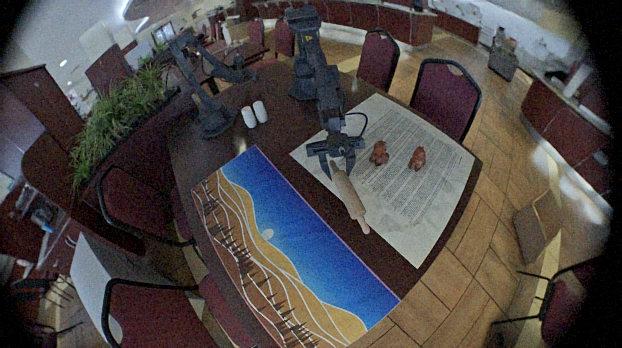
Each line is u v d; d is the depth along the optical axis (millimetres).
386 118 677
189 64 1656
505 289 532
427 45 2863
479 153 1287
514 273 558
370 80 1160
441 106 774
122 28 3294
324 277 409
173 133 870
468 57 2694
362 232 459
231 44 1721
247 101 886
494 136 1348
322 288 393
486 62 2622
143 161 958
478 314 543
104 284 386
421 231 422
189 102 973
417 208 461
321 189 552
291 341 317
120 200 588
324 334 320
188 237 843
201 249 492
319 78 440
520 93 1776
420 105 883
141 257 1227
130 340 195
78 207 627
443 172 503
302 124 721
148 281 737
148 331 279
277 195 562
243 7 5945
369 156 589
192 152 744
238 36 4909
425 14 1901
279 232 496
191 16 9546
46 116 399
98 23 1362
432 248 386
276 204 546
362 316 332
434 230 412
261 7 5086
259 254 466
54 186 426
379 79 1061
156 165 1045
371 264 406
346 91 810
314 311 361
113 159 759
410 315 761
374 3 2258
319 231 481
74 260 446
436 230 410
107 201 504
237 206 561
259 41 1995
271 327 345
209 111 744
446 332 579
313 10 448
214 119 756
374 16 2652
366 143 621
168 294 509
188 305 548
